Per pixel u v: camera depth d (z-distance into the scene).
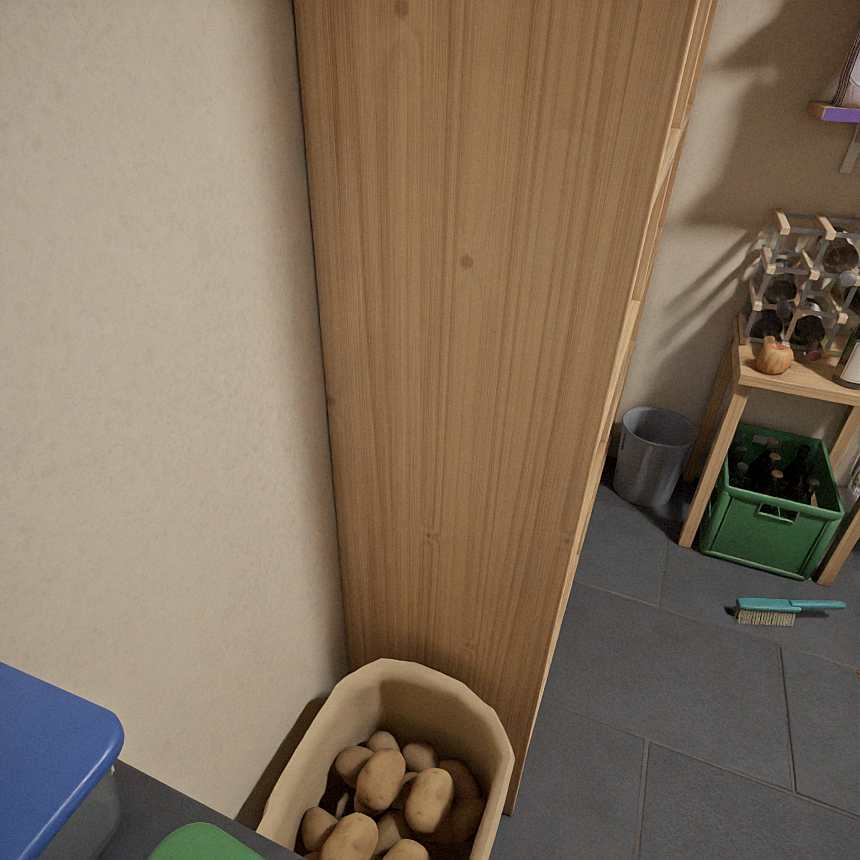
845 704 1.393
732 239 1.708
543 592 0.812
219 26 0.474
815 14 1.400
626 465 1.945
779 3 1.415
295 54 0.569
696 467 2.058
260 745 0.851
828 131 1.501
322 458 0.821
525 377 0.651
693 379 1.963
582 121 0.502
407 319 0.671
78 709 0.316
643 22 0.452
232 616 0.700
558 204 0.544
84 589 0.481
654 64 0.463
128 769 0.372
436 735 1.018
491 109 0.525
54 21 0.356
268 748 0.878
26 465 0.407
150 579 0.552
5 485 0.397
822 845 1.144
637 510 1.968
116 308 0.446
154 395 0.502
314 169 0.621
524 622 0.859
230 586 0.680
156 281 0.476
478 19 0.494
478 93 0.523
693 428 1.918
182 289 0.504
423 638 0.977
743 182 1.627
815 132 1.512
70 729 0.307
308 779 0.897
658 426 2.033
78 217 0.400
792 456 1.921
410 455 0.777
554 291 0.588
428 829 0.857
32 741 0.302
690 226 1.733
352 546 0.924
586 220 0.542
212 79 0.481
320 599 0.928
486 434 0.712
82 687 0.504
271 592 0.775
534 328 0.617
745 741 1.313
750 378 1.465
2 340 0.372
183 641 0.622
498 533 0.788
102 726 0.309
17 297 0.375
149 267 0.466
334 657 1.044
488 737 0.888
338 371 0.751
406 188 0.593
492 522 0.782
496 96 0.518
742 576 1.729
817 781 1.243
